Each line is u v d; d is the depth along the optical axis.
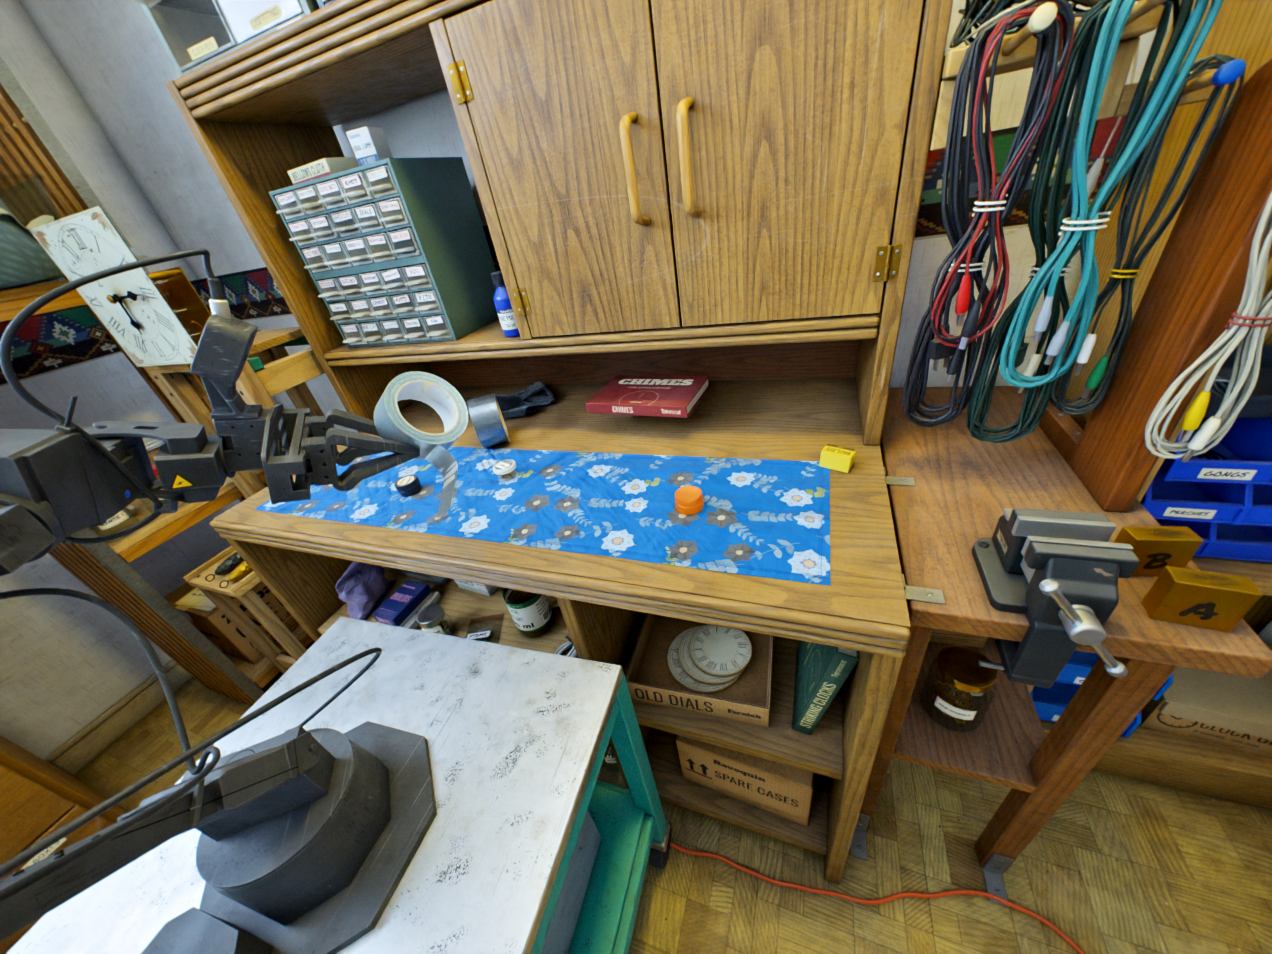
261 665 1.228
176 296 0.839
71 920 0.417
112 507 0.318
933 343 0.510
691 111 0.505
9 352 0.264
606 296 0.659
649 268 0.616
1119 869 0.731
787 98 0.472
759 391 0.870
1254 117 0.354
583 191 0.589
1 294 0.791
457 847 0.415
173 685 1.368
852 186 0.494
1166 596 0.377
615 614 0.737
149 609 1.026
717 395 0.886
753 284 0.584
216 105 0.695
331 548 0.685
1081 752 0.537
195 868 0.436
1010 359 0.471
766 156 0.505
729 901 0.775
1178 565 0.415
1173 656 0.376
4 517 0.245
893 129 0.458
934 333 0.485
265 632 1.251
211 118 0.732
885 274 0.526
